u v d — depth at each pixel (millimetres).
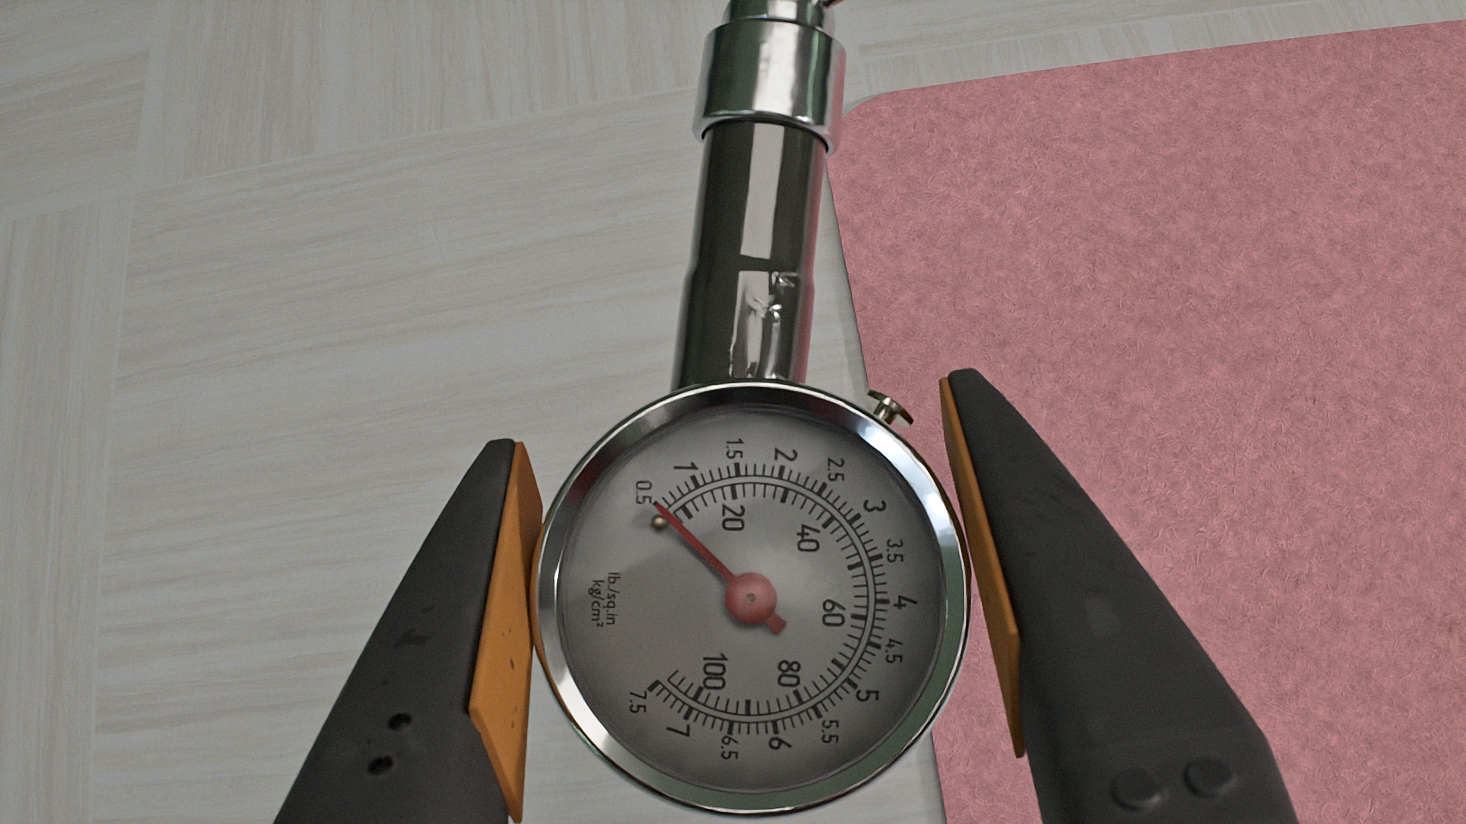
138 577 375
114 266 422
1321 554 337
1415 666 322
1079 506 165
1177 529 345
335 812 142
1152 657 142
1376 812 308
